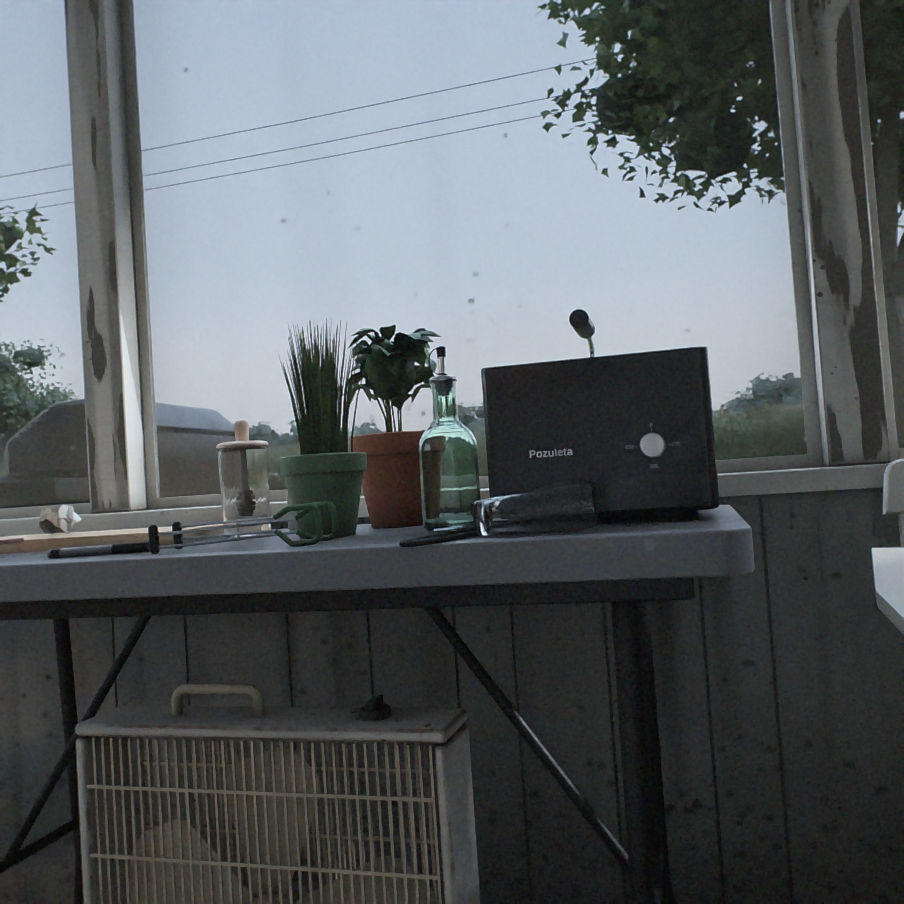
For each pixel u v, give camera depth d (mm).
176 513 1641
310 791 1140
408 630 1541
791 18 1423
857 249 1390
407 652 1541
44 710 1723
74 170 1753
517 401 1092
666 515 1191
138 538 1313
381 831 1052
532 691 1485
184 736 1131
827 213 1402
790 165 1472
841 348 1393
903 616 897
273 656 1604
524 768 1486
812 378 1456
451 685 1520
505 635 1498
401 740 1048
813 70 1412
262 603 1062
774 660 1392
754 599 1399
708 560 879
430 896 1036
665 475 1046
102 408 1726
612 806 1448
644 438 1039
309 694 1585
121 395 1716
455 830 1040
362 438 1347
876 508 1358
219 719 1149
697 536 882
